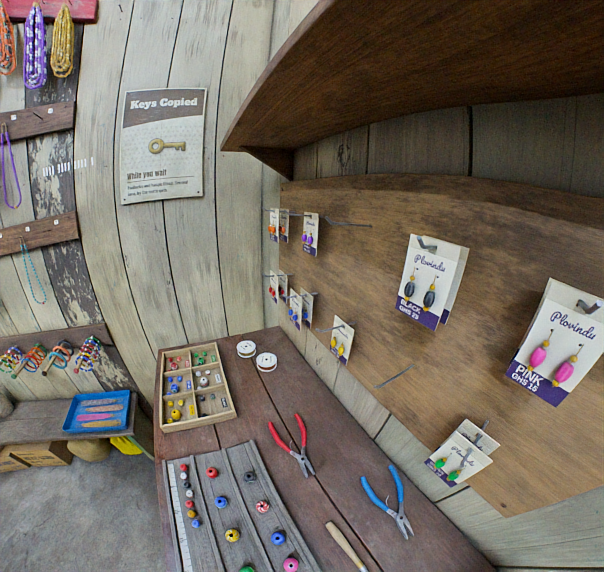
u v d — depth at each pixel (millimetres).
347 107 215
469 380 170
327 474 282
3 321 331
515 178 117
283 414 420
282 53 114
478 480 126
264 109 233
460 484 158
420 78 116
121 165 473
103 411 583
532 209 101
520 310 122
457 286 162
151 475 589
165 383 450
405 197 228
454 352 190
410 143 216
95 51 245
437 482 195
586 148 52
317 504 224
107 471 506
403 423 260
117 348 666
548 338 70
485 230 148
